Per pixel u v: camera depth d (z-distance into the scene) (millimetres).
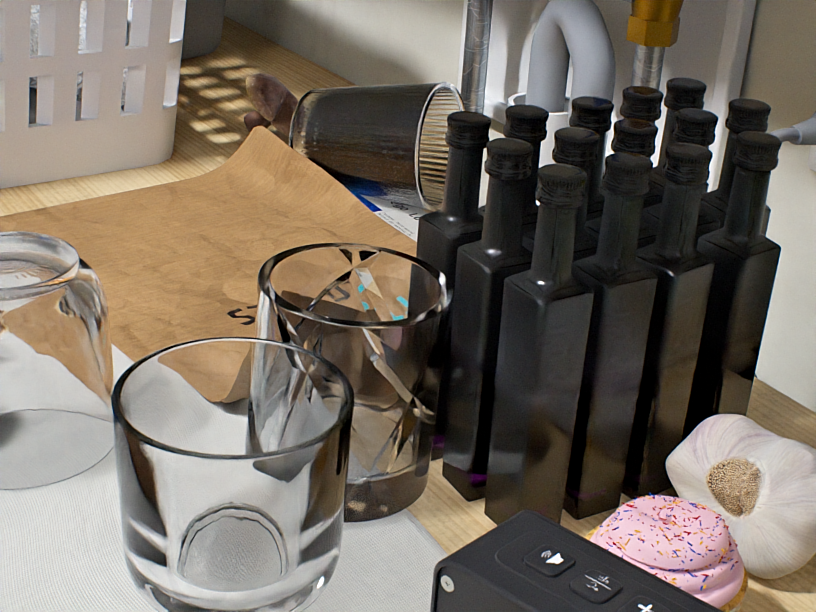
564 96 849
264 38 1229
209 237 805
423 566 527
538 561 417
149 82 883
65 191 862
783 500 513
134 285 738
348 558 529
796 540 514
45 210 826
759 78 752
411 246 808
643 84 765
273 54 1183
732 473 524
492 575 412
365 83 1110
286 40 1210
